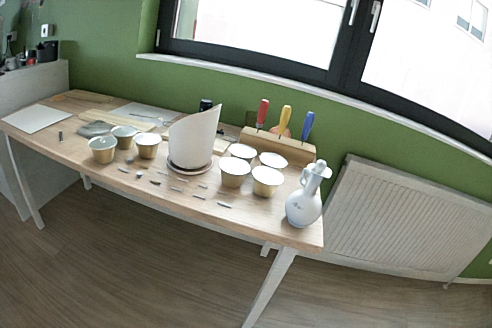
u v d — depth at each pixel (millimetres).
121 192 1448
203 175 651
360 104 894
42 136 629
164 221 1371
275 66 1015
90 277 903
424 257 1065
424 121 969
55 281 801
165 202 535
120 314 802
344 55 921
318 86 1030
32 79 867
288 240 506
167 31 1029
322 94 900
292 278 1193
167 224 1356
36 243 923
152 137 668
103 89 1121
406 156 939
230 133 953
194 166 638
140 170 605
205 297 999
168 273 1066
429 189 879
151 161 655
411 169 959
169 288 993
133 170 597
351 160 912
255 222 528
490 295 1049
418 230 994
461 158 862
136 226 1277
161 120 934
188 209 528
